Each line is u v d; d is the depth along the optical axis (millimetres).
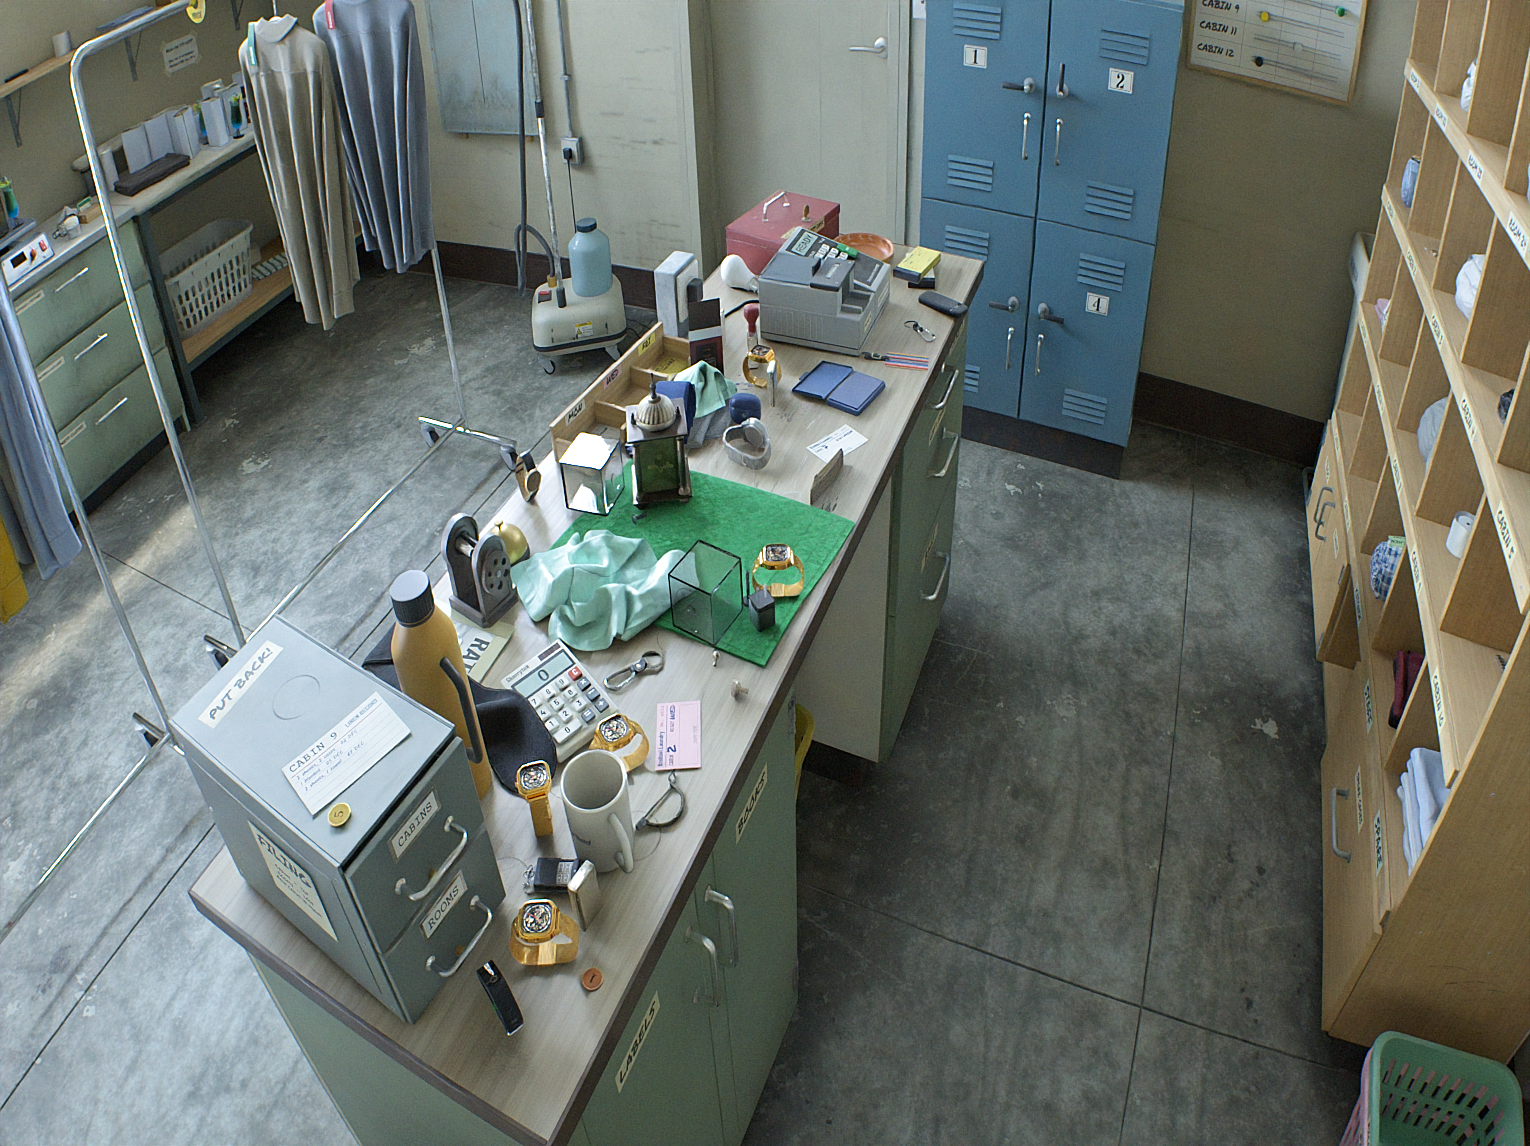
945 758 2460
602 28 3689
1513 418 1342
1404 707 1846
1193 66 2811
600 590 1397
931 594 2467
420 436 3661
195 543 3267
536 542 1550
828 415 1772
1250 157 2880
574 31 3746
